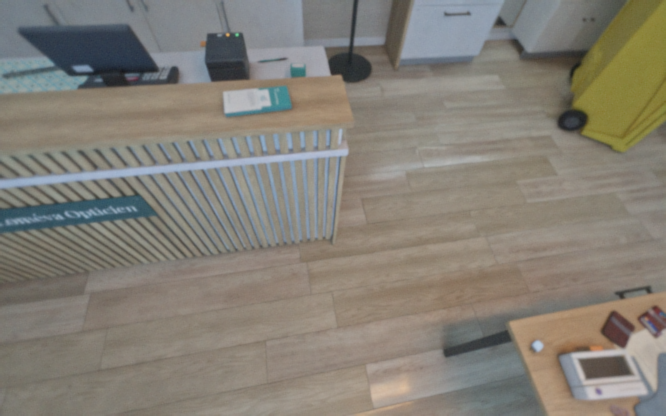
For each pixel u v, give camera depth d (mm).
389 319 1743
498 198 2230
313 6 2689
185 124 950
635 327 1055
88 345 1573
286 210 1522
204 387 1516
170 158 1077
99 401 1458
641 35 1986
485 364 1659
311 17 2766
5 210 1114
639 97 2236
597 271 1989
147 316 1662
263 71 1357
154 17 2155
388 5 2796
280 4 2228
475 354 1681
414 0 2387
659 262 2056
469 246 2016
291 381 1555
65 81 1235
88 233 1367
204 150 1043
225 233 1570
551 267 1980
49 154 960
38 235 1293
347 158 2321
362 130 2480
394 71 2899
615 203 2283
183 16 2183
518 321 1046
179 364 1558
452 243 2018
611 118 2426
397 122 2555
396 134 2484
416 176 2280
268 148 1090
